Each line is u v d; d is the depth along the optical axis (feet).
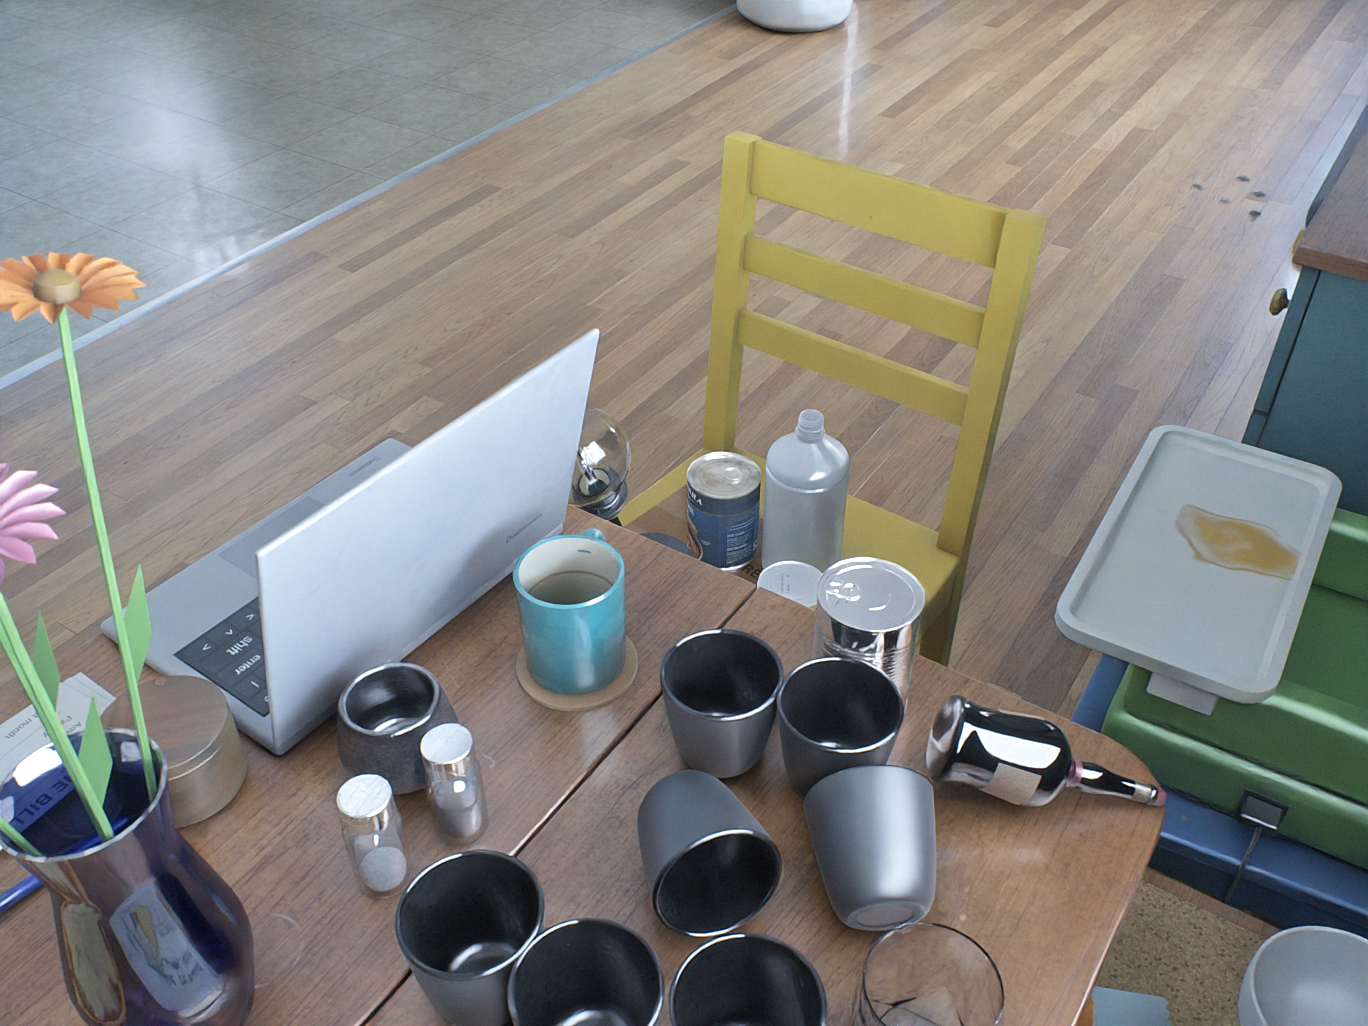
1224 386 8.618
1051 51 13.803
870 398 8.529
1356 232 4.270
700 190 11.097
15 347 9.107
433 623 3.248
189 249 10.280
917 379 4.770
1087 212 10.711
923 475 7.856
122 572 7.191
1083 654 6.638
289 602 2.601
